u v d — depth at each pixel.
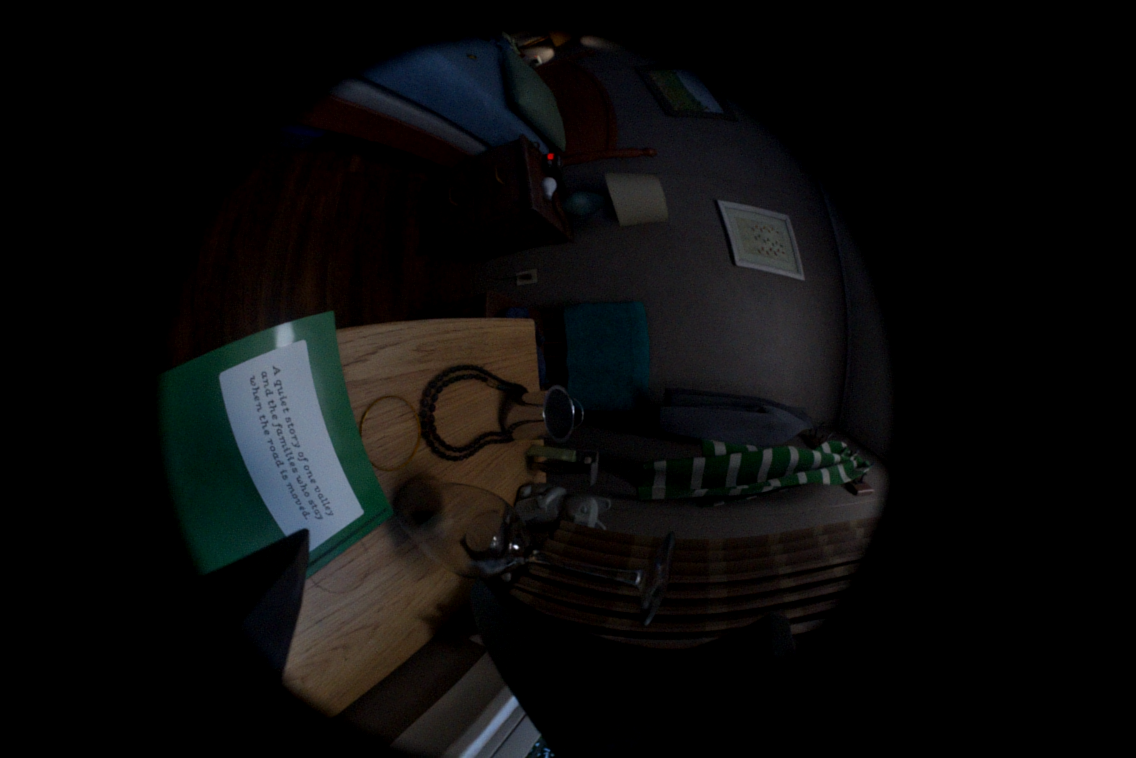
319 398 0.114
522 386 0.389
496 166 0.574
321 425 0.115
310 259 0.489
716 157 0.409
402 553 0.200
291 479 0.091
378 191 0.625
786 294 0.519
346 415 0.133
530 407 0.325
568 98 0.520
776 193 0.311
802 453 0.289
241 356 0.059
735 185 0.441
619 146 0.641
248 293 0.300
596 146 0.654
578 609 0.211
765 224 0.445
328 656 0.071
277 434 0.085
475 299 0.755
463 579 0.280
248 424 0.066
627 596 0.209
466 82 0.206
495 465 0.347
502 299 0.789
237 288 0.252
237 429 0.058
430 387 0.235
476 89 0.249
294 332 0.092
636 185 0.531
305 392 0.104
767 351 0.664
